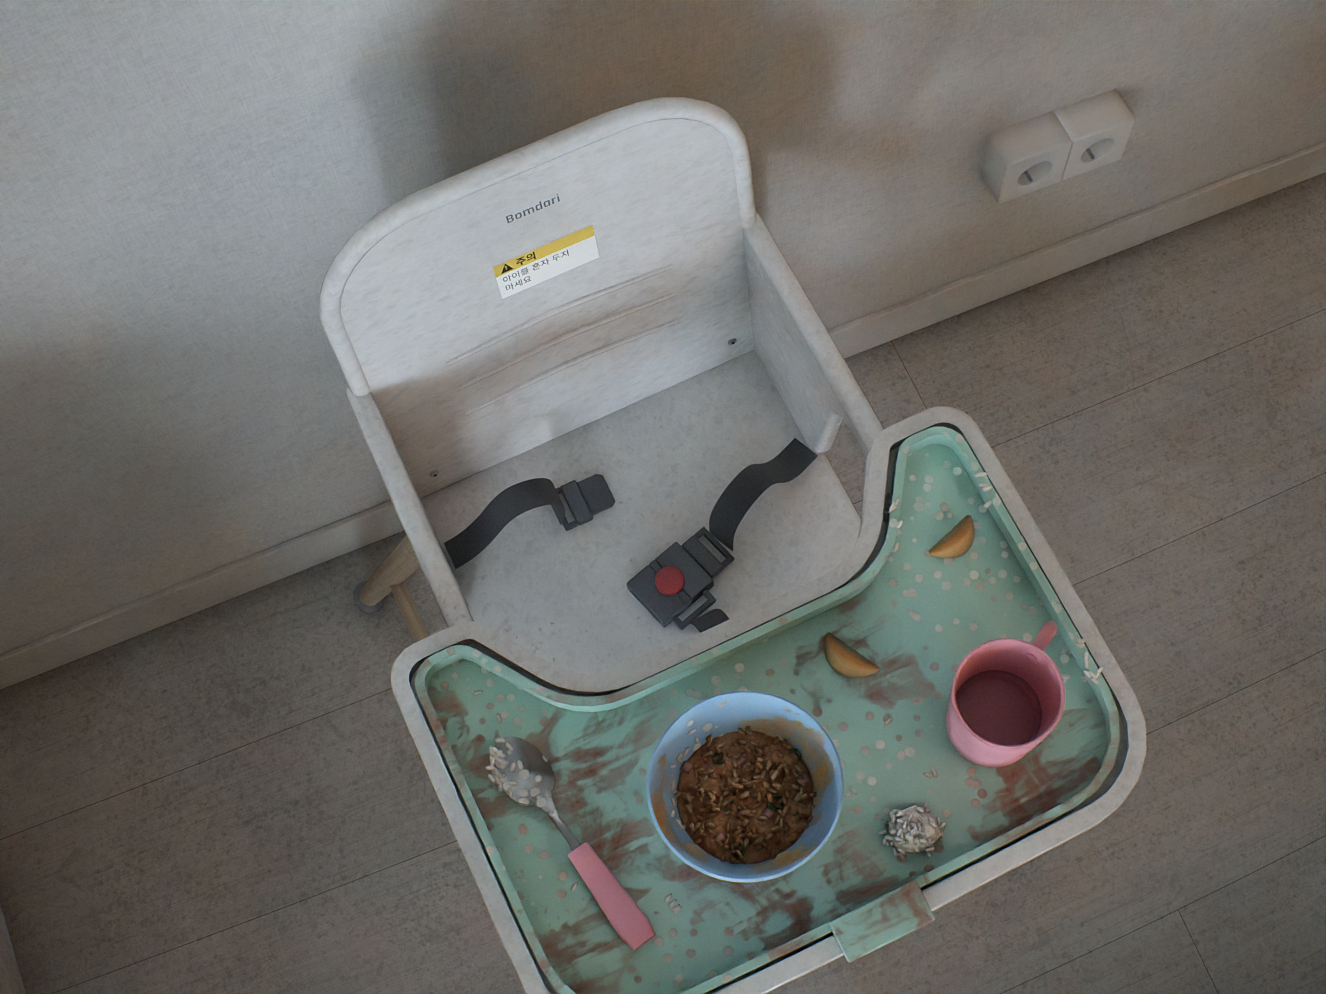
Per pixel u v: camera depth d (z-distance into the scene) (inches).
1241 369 78.48
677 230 47.94
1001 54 61.14
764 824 41.12
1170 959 67.96
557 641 51.40
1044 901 69.22
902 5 55.88
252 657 74.76
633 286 49.18
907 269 74.27
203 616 75.61
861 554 43.93
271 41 45.32
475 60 49.75
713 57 54.42
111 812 72.13
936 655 43.36
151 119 46.06
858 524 52.51
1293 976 67.35
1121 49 64.17
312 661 74.60
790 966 39.87
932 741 42.47
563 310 48.42
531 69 51.23
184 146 47.70
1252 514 75.59
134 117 45.67
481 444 52.30
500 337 48.23
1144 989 67.53
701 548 51.96
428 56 48.70
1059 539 75.52
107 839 71.66
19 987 63.37
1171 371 78.57
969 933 68.84
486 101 51.76
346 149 51.04
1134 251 81.16
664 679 42.64
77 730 73.66
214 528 69.76
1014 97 64.36
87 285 51.55
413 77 49.28
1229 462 76.64
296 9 44.60
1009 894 69.41
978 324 79.89
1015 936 68.70
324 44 46.35
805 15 54.29
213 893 70.61
